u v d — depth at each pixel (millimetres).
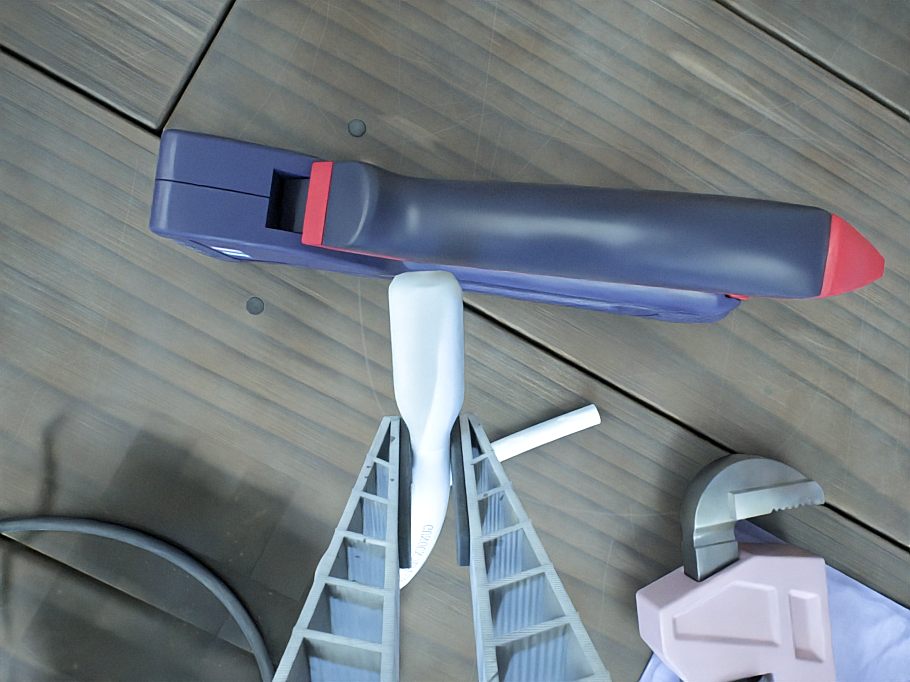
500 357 282
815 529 297
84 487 266
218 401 271
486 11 280
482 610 108
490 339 282
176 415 269
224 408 271
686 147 289
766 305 294
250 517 272
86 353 266
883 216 299
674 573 279
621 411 288
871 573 300
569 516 286
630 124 287
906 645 300
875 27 297
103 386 267
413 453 144
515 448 276
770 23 292
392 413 278
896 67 298
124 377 267
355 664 105
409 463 140
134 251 267
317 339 275
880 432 300
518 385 283
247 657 272
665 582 276
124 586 267
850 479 298
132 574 267
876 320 299
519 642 105
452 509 281
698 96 289
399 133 277
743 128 292
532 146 283
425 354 131
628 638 289
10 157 262
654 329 289
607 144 286
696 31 289
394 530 123
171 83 268
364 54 275
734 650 267
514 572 127
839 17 295
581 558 287
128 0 266
